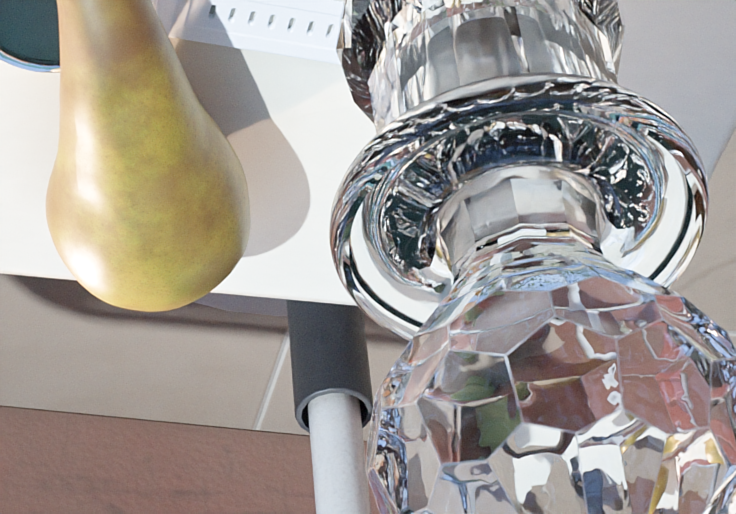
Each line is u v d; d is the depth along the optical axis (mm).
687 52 551
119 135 490
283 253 602
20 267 597
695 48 550
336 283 616
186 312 1728
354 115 559
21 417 1802
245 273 608
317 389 1268
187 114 501
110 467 1788
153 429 1835
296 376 1295
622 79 557
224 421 1856
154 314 1726
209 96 549
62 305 1706
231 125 558
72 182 508
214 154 517
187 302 537
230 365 1791
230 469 1825
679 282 1754
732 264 1741
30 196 573
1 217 579
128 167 496
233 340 1764
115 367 1779
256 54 538
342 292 619
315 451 1251
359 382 1278
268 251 601
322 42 533
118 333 1742
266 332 1759
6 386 1787
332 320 1311
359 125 563
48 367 1771
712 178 1652
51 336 1737
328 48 535
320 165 574
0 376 1775
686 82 560
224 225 521
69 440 1798
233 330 1753
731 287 1766
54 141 557
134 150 494
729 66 557
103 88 483
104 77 481
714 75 559
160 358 1774
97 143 493
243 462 1835
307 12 525
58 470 1769
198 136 508
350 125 562
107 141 492
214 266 526
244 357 1784
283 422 1865
